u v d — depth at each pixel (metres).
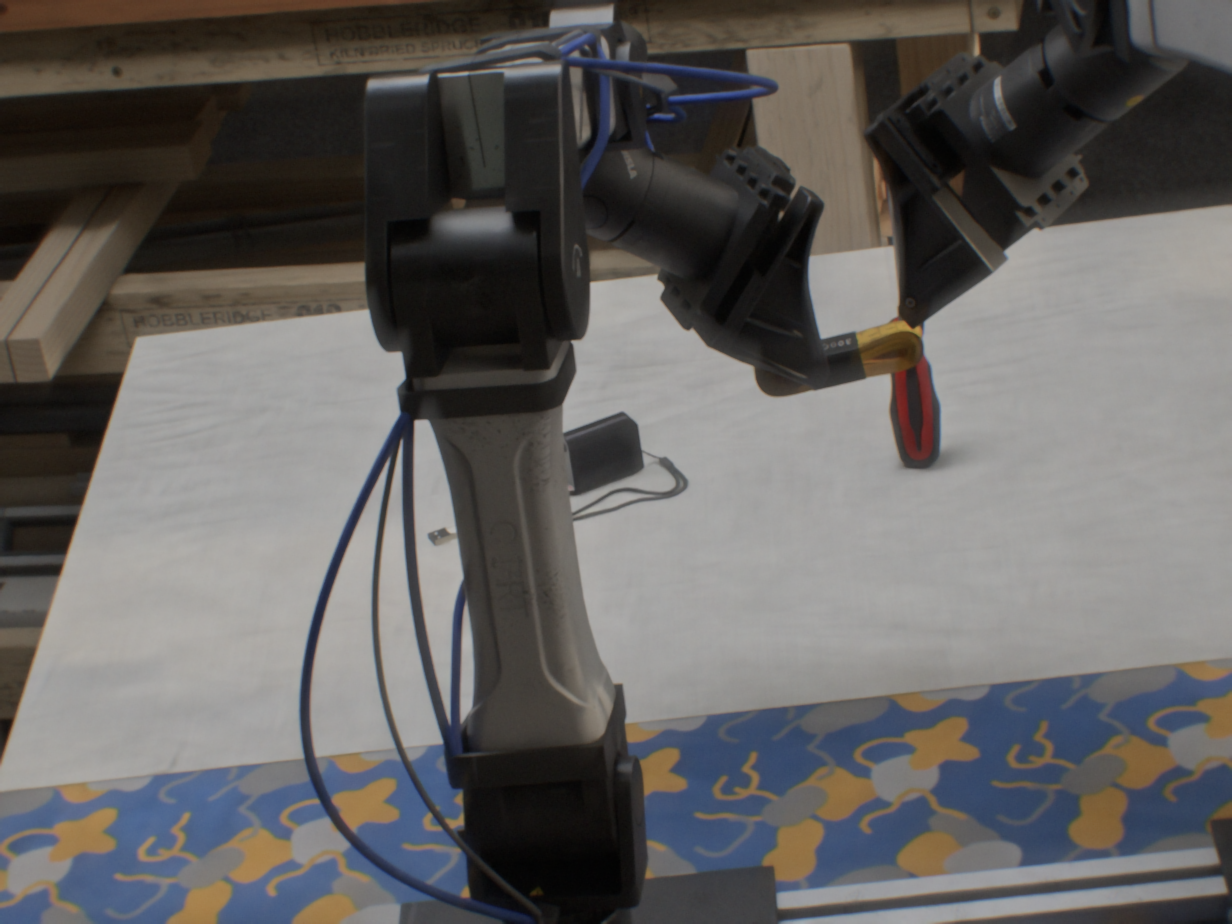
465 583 1.397
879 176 3.672
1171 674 1.752
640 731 1.778
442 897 1.396
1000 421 2.032
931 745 1.725
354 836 1.357
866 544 1.921
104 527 2.079
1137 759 1.686
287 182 3.727
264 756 1.810
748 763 1.735
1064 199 1.621
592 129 1.517
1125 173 4.155
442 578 1.958
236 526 2.054
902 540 1.919
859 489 1.981
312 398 2.201
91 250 2.861
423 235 1.342
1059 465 1.971
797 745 1.744
